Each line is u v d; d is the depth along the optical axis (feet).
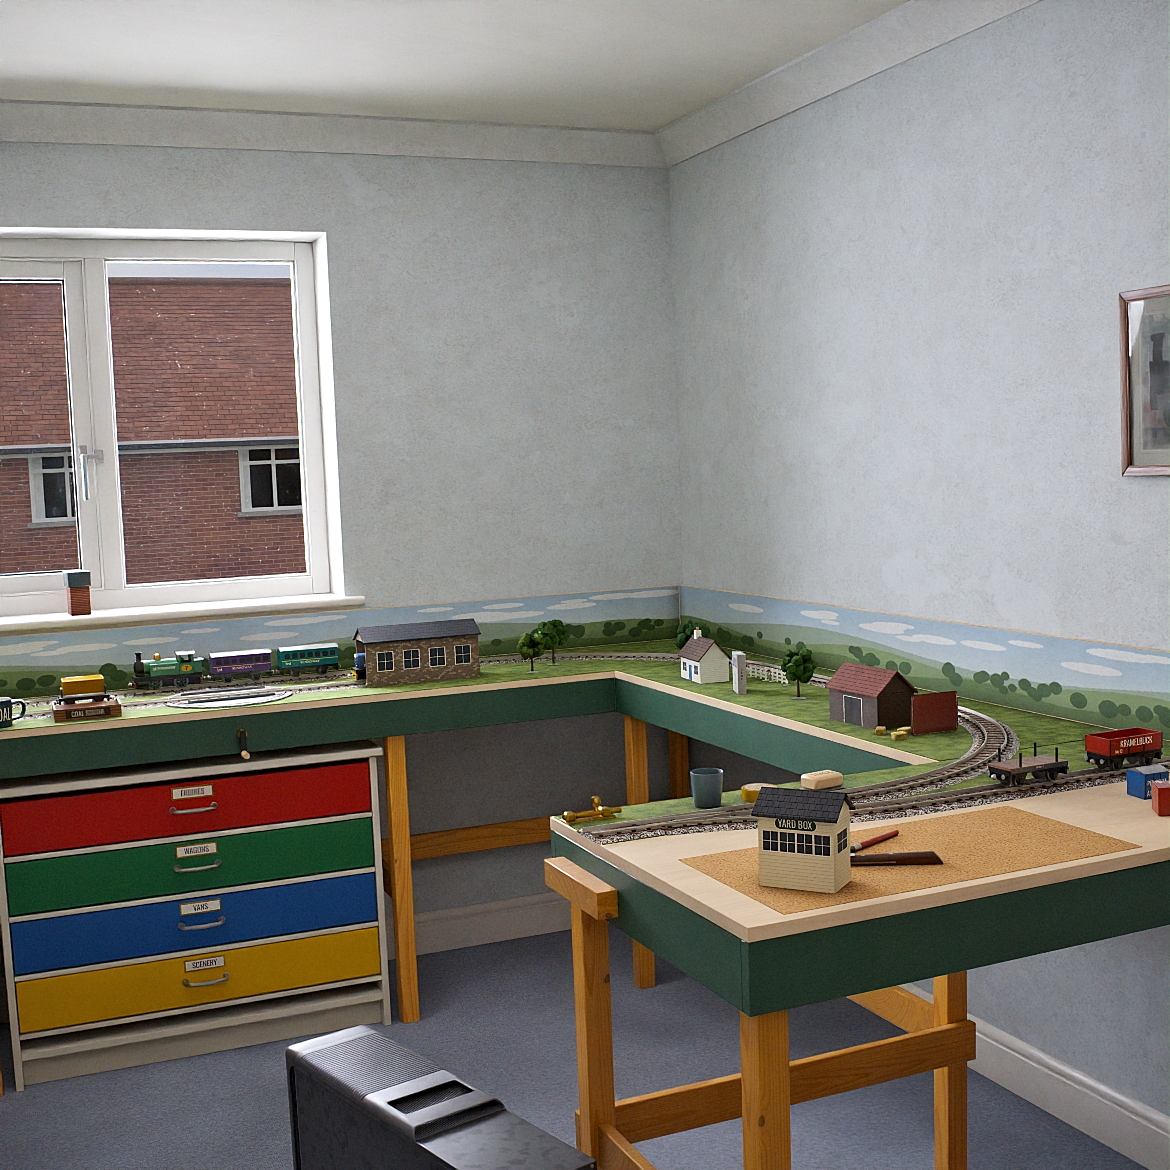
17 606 12.591
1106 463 8.975
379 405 13.198
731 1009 11.989
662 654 13.108
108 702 11.208
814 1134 9.680
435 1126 6.583
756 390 12.910
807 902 5.740
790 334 12.313
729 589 13.638
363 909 11.782
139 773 11.001
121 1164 9.586
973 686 10.206
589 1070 7.281
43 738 10.625
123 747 10.857
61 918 10.852
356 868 11.772
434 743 13.615
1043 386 9.456
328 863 11.643
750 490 13.139
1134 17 8.457
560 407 13.893
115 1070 11.158
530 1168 6.171
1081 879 6.102
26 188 11.894
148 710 11.197
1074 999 9.573
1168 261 8.377
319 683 12.309
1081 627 9.287
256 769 11.323
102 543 12.841
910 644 10.871
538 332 13.756
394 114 12.691
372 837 11.780
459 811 13.756
